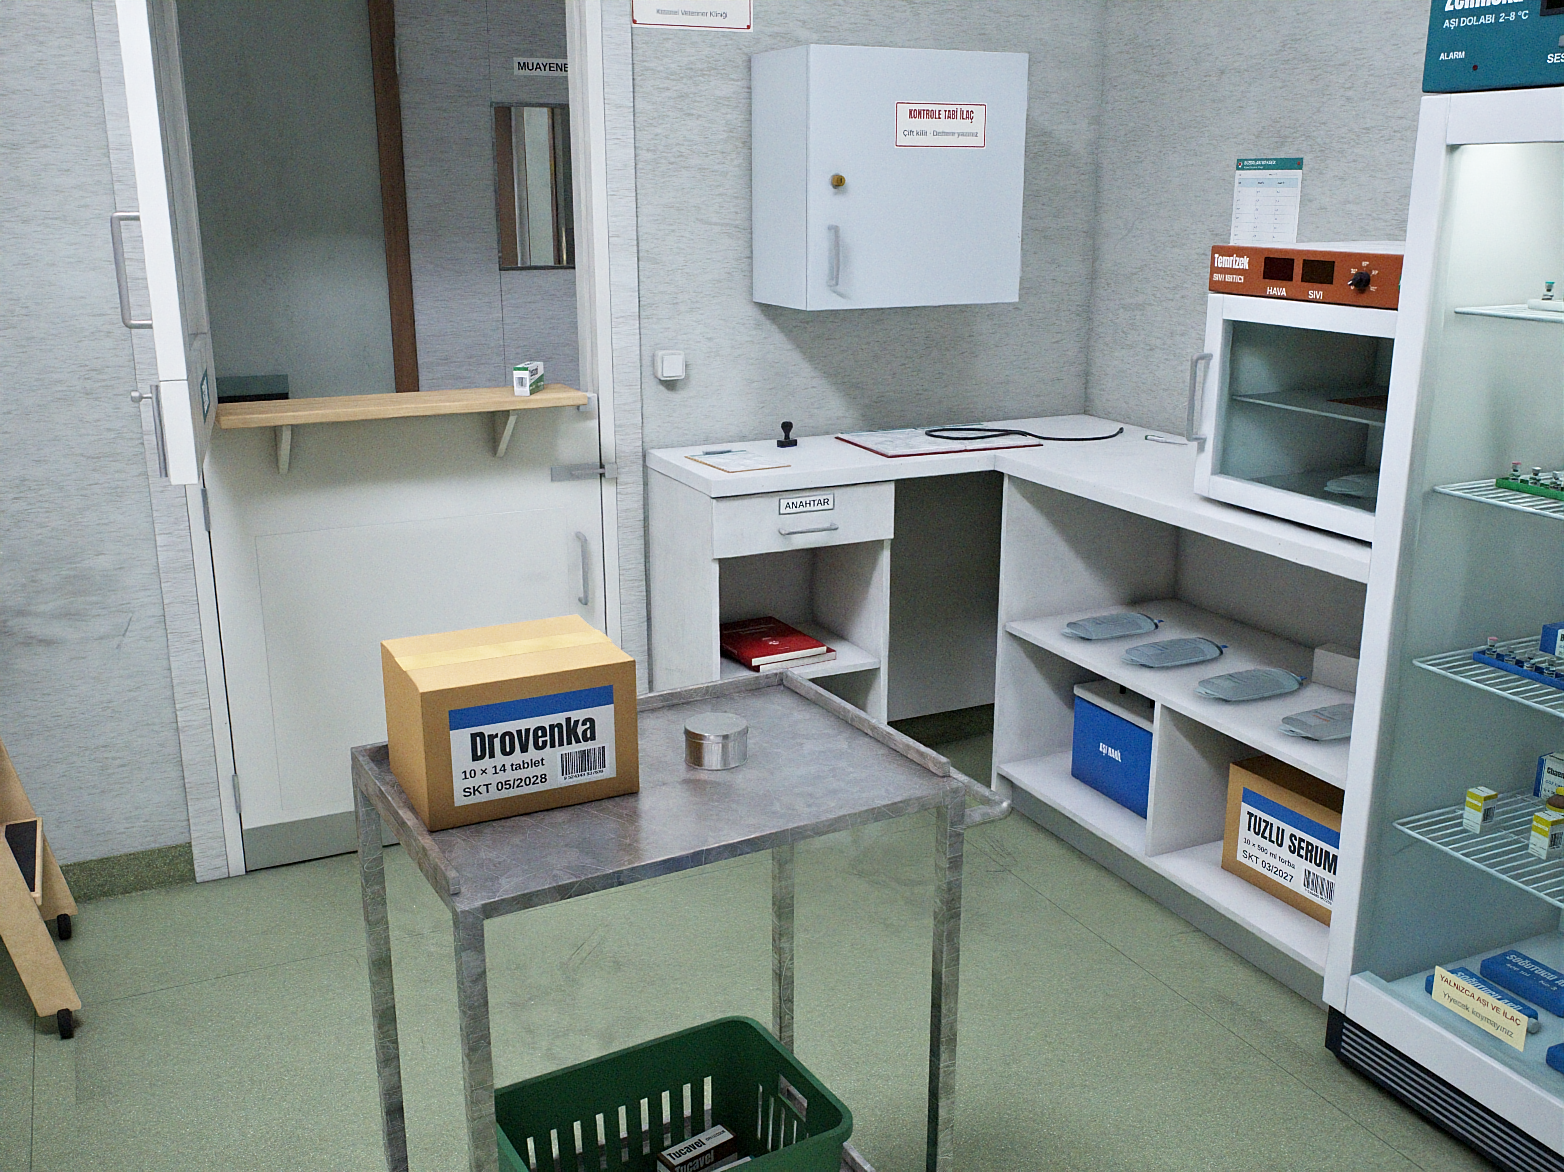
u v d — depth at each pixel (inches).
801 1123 75.36
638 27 128.39
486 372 184.39
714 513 125.09
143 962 116.24
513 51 176.41
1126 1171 91.65
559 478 134.69
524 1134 74.38
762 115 132.24
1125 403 152.83
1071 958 116.75
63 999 105.34
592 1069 75.80
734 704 76.44
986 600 158.63
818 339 143.33
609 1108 76.71
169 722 125.36
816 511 129.38
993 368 152.95
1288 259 103.56
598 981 113.44
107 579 120.45
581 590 138.46
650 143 131.35
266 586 125.69
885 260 130.40
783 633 139.90
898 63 126.35
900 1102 98.53
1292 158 128.27
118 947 118.52
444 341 181.19
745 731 68.46
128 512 119.91
